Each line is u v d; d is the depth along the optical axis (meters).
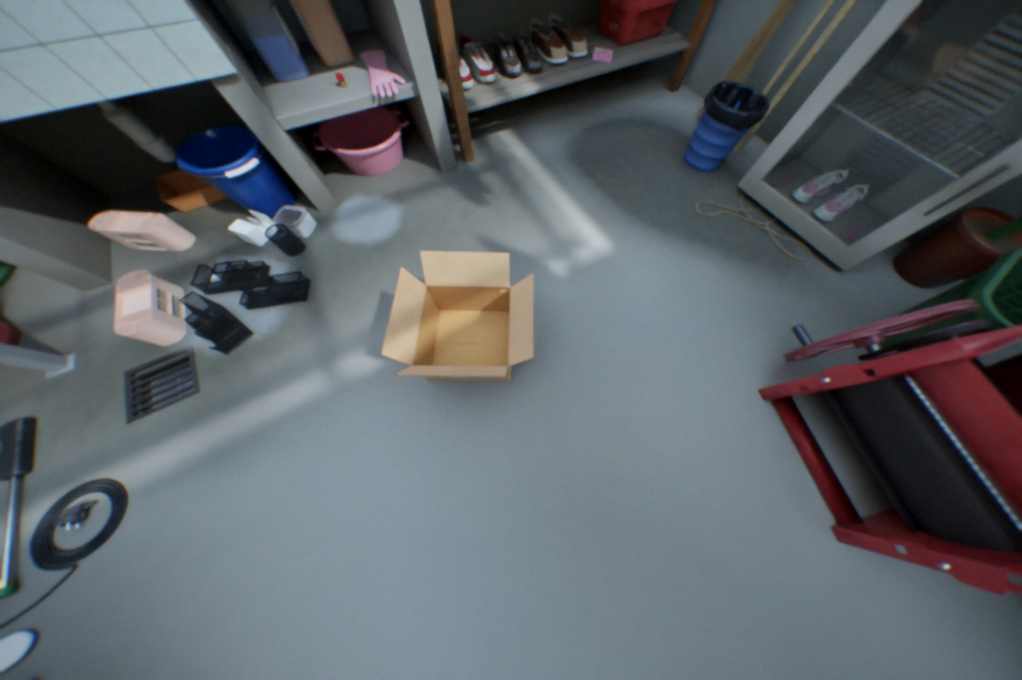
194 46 0.712
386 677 0.644
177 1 0.652
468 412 0.893
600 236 1.218
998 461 0.530
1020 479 0.506
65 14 0.599
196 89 1.094
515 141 1.463
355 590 0.704
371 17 1.131
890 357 0.616
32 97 0.654
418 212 1.233
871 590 0.747
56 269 0.923
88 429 0.829
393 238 1.168
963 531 0.591
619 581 0.733
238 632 0.665
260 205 1.115
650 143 1.502
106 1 0.611
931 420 0.618
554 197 1.305
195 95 1.104
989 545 0.563
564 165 1.401
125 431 0.831
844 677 0.675
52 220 0.953
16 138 0.978
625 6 1.328
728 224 1.279
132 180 1.198
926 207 0.902
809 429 0.881
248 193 1.057
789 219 1.229
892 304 1.133
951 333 0.572
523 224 1.229
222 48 0.777
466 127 1.242
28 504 0.749
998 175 0.773
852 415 0.763
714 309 1.089
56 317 0.967
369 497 0.787
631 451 0.865
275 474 0.801
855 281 1.174
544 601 0.711
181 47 0.703
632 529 0.782
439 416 0.884
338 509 0.773
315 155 1.356
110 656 0.640
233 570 0.711
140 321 0.869
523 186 1.327
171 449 0.816
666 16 1.470
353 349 0.963
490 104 1.230
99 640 0.650
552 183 1.343
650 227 1.252
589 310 1.064
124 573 0.700
